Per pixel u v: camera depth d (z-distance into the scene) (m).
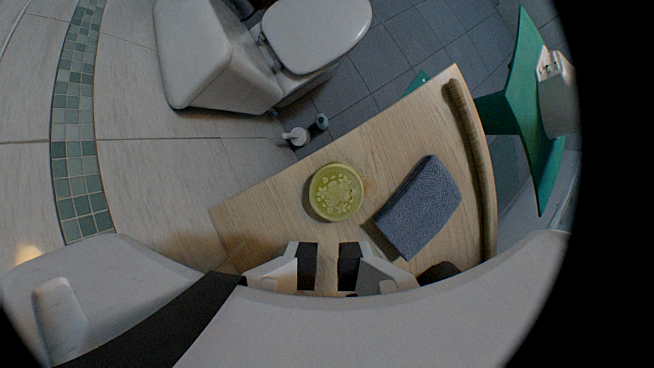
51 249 0.063
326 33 0.565
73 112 0.147
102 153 0.181
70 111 0.142
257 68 0.445
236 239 0.295
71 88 0.147
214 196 0.362
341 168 0.209
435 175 0.156
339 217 0.211
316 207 0.222
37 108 0.085
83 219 0.121
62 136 0.123
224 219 0.302
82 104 0.164
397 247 0.174
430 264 0.169
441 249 0.164
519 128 0.091
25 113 0.065
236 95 0.450
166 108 0.344
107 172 0.180
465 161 0.153
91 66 0.190
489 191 0.128
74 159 0.135
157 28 0.369
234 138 0.549
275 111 0.876
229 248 0.302
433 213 0.156
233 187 0.434
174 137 0.335
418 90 0.182
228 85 0.384
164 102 0.344
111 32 0.244
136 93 0.279
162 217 0.234
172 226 0.242
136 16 0.334
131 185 0.209
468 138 0.150
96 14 0.204
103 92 0.208
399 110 0.195
